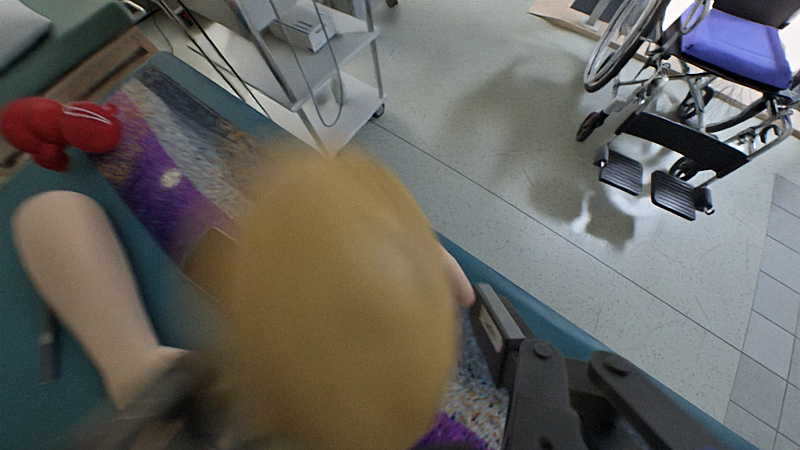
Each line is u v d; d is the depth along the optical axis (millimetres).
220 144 383
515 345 73
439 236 324
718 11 768
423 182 1113
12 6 487
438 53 1383
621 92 1246
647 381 54
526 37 1407
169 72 451
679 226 993
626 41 872
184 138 391
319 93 1137
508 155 1141
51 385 273
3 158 548
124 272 295
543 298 929
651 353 842
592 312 902
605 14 1410
